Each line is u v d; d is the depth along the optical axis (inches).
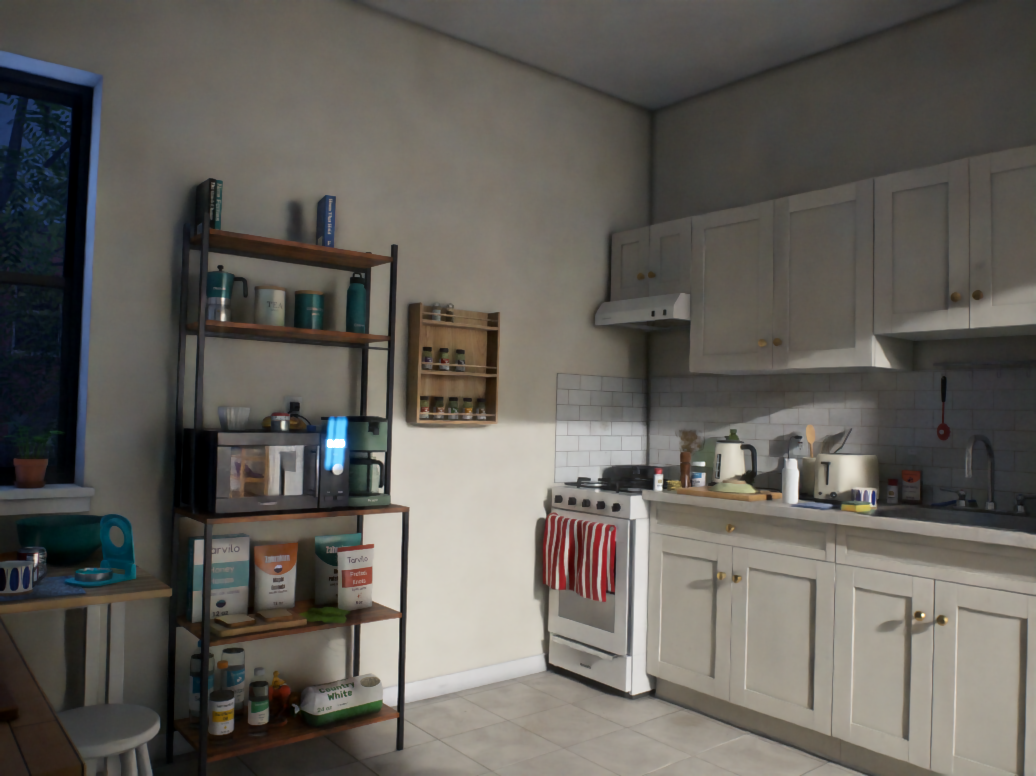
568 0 127.57
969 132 122.62
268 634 103.06
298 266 123.21
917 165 128.79
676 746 118.72
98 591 80.47
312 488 107.06
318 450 105.81
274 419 107.88
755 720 124.56
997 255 107.16
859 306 121.92
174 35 111.82
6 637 43.59
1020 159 105.00
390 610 116.49
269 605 113.37
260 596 112.85
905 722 104.37
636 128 170.75
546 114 154.96
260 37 119.63
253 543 118.36
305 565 123.41
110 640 90.79
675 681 133.87
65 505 102.41
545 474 153.87
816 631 114.54
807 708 115.30
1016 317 104.78
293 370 122.56
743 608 124.21
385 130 132.88
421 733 121.38
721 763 113.00
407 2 129.36
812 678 115.01
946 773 99.71
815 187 142.91
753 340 136.81
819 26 133.39
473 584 143.11
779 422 146.35
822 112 142.32
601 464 162.99
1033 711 92.49
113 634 91.00
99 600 78.79
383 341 132.32
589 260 161.69
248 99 118.46
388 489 120.55
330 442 108.72
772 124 150.30
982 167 108.72
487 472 145.30
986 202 108.18
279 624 104.71
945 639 100.69
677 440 164.56
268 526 119.82
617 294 161.67
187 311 112.79
